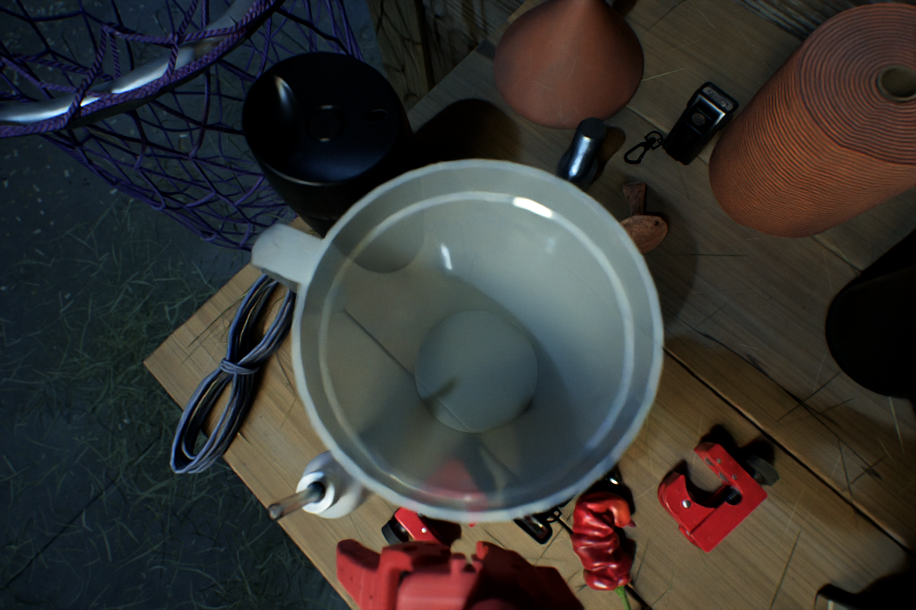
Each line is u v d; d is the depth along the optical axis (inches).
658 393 12.51
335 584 12.03
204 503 45.76
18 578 45.49
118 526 45.76
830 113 9.83
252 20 12.90
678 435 12.23
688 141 13.02
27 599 44.97
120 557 45.20
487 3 24.18
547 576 6.77
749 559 11.44
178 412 48.07
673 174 13.91
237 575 43.99
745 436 12.10
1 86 59.89
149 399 48.66
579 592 11.55
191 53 13.06
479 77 15.23
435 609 5.86
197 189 54.08
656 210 13.70
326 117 8.73
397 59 34.92
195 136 55.80
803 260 13.02
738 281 13.03
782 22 14.80
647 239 12.57
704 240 13.37
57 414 49.00
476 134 14.75
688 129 12.67
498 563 6.34
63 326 51.23
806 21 14.30
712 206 13.59
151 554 45.04
